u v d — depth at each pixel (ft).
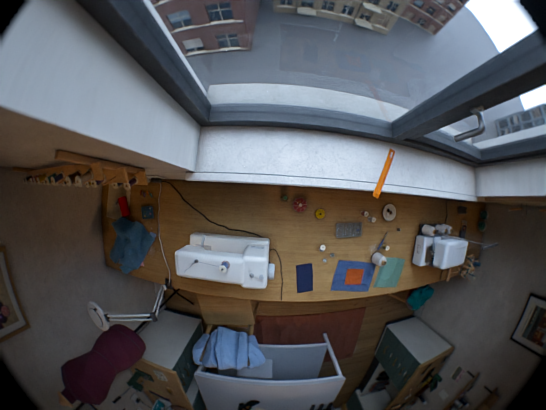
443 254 2.164
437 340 3.323
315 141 1.870
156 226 2.986
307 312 5.479
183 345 3.742
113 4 0.233
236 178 1.870
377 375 4.751
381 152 1.870
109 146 0.726
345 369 5.479
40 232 1.265
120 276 3.465
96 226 2.815
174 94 1.135
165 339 3.759
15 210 0.716
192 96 1.270
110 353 1.463
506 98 0.353
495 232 2.458
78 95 0.382
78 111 0.412
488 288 2.232
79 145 0.611
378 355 4.918
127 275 3.762
